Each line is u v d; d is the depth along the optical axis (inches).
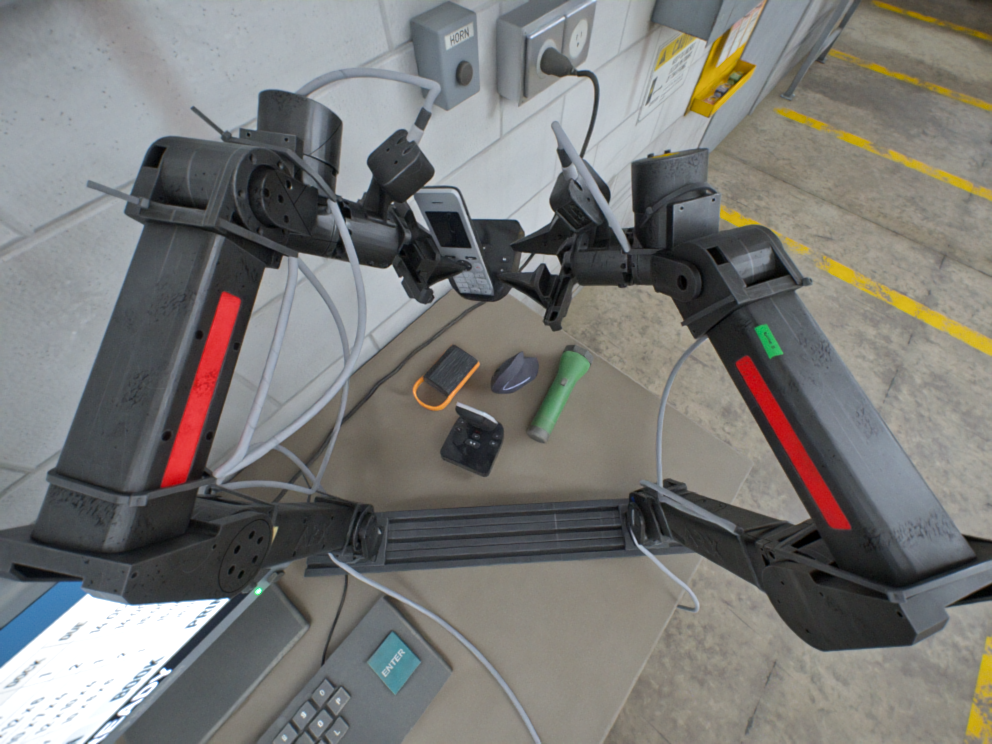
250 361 22.66
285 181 10.22
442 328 32.83
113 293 15.44
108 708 15.60
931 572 8.33
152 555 8.08
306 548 15.29
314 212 11.64
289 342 24.13
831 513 9.64
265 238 10.09
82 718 14.64
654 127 51.67
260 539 11.45
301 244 12.74
